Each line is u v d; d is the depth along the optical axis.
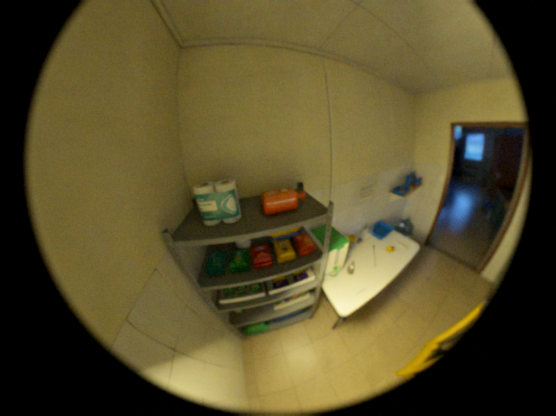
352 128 0.976
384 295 0.804
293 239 0.790
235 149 0.743
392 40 0.511
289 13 0.448
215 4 0.337
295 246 0.722
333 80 0.861
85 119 0.118
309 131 0.863
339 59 0.819
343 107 0.920
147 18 0.214
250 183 0.799
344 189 1.043
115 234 0.171
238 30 0.541
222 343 0.360
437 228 1.349
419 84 0.987
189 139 0.654
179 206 0.544
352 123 0.969
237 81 0.680
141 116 0.321
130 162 0.272
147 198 0.331
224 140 0.716
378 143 1.114
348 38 0.602
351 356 0.349
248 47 0.655
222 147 0.719
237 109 0.710
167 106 0.493
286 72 0.753
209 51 0.592
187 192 0.661
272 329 0.673
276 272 0.539
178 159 0.603
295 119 0.821
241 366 0.335
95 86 0.127
